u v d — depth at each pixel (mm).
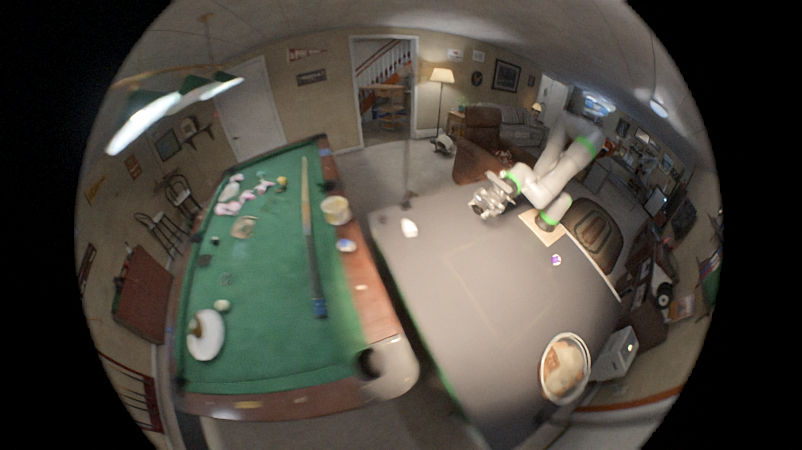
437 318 663
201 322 527
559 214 804
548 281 726
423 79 2631
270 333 588
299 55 1666
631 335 536
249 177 1396
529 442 579
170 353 349
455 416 795
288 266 799
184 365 371
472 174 2098
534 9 468
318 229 949
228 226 984
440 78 2353
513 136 3094
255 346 542
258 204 1116
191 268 717
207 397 301
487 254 846
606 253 1620
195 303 609
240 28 563
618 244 1699
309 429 757
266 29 854
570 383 377
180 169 1724
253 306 655
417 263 825
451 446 697
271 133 2338
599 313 564
